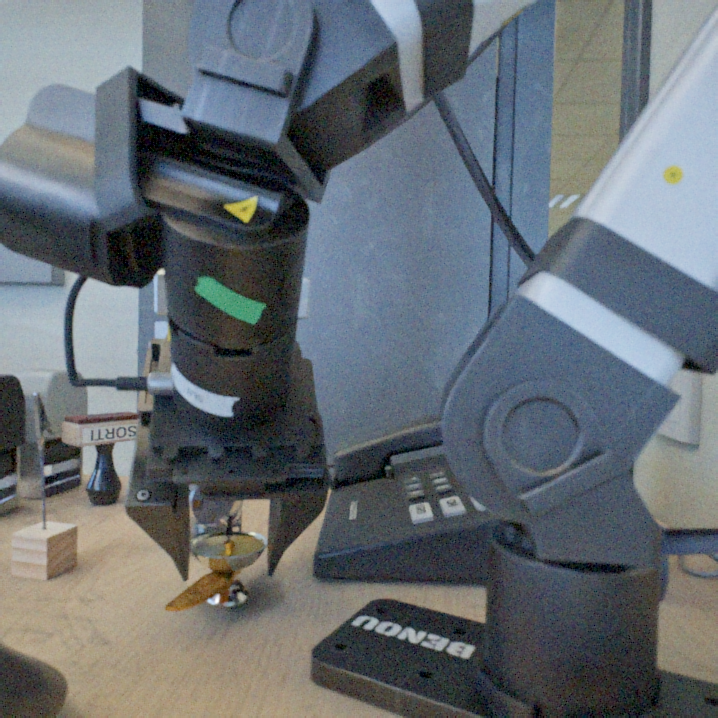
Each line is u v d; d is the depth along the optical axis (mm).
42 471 347
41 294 1863
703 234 193
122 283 240
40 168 219
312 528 443
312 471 277
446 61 227
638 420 189
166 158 219
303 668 254
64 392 519
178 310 232
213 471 263
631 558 183
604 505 183
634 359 189
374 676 231
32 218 222
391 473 478
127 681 241
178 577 346
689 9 488
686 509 467
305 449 273
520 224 1567
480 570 338
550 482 181
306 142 229
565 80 3568
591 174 5493
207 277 212
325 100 204
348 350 1586
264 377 255
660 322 183
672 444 496
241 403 260
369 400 1585
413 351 1570
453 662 242
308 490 277
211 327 229
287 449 276
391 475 478
